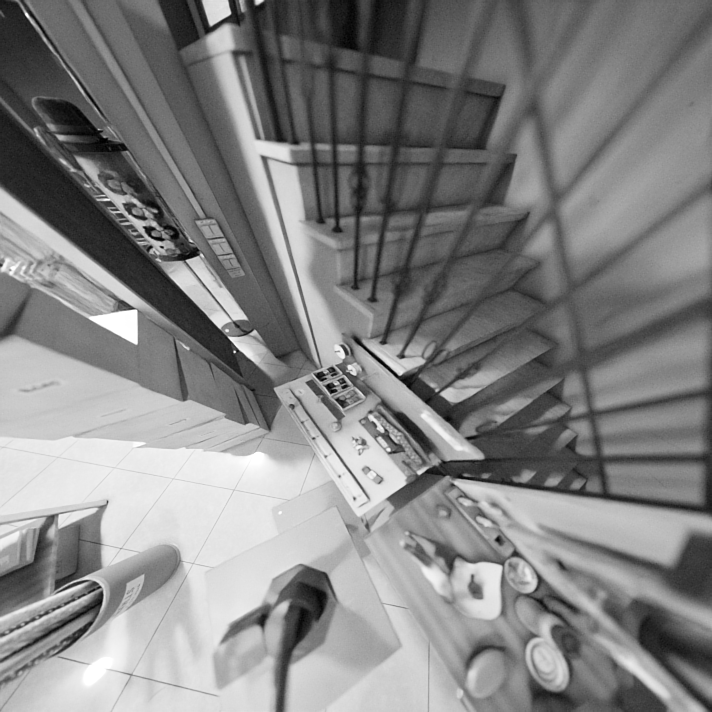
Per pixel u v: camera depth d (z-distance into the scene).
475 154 0.711
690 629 0.216
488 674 0.488
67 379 0.507
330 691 0.485
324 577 0.600
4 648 0.585
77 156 0.984
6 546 0.945
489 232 0.866
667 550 0.271
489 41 0.698
